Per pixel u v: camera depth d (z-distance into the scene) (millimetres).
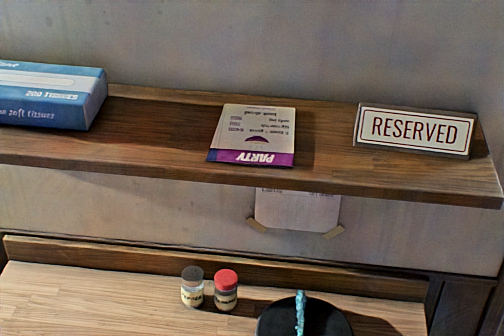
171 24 965
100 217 1229
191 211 1192
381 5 910
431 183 848
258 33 957
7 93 907
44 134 916
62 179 1181
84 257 1271
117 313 1201
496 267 1187
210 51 985
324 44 956
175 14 954
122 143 904
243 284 1265
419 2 901
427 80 972
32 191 1207
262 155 881
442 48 938
